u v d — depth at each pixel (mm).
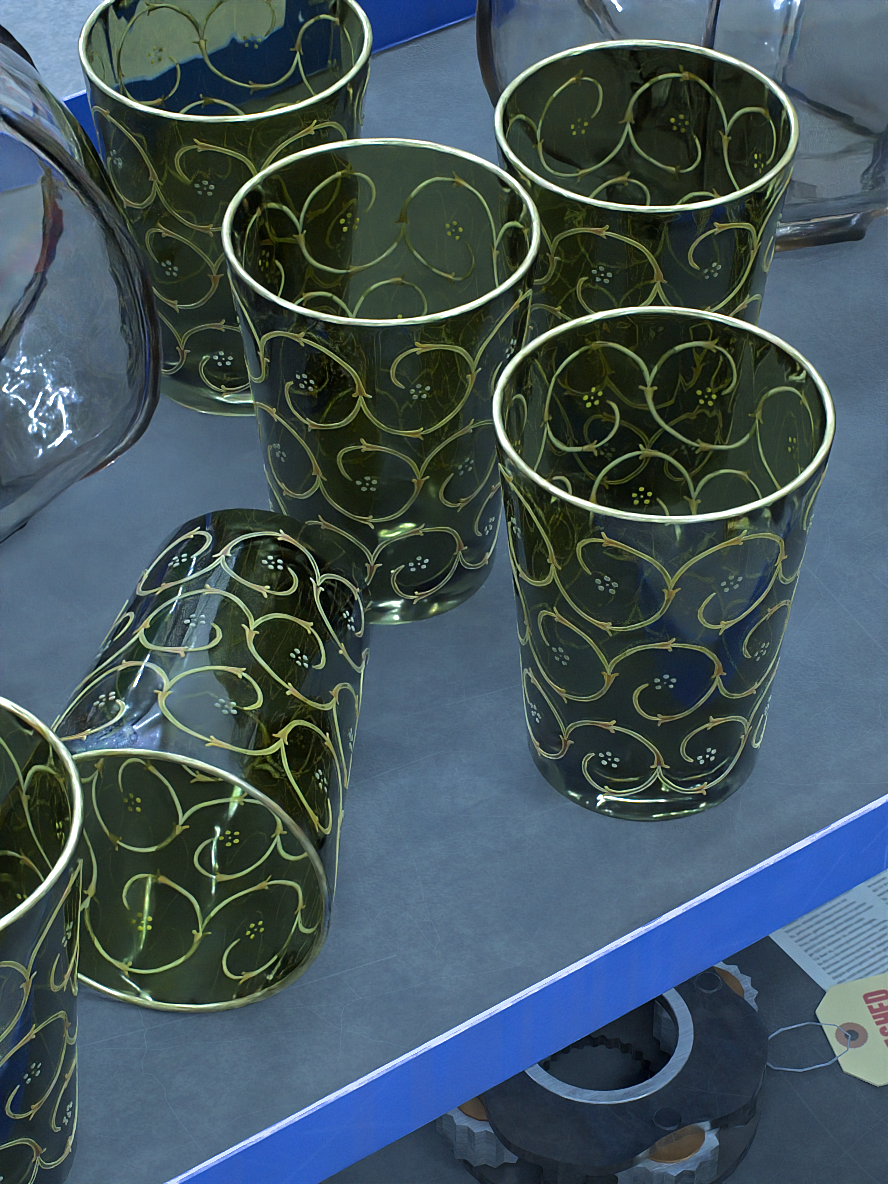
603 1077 1378
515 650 1163
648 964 1027
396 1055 1018
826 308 1323
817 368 1292
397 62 1467
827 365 1293
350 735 1049
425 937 1057
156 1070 1013
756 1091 1322
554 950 1052
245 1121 998
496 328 1080
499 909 1066
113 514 1222
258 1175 962
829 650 1163
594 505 983
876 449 1252
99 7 1206
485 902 1069
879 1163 1342
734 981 1374
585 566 1004
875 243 1358
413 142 1137
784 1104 1366
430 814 1100
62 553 1204
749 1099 1316
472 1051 994
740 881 1032
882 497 1230
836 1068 1381
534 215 1102
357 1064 1015
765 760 1120
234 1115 1000
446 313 1059
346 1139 980
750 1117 1349
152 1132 994
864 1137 1353
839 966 1426
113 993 1030
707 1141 1310
